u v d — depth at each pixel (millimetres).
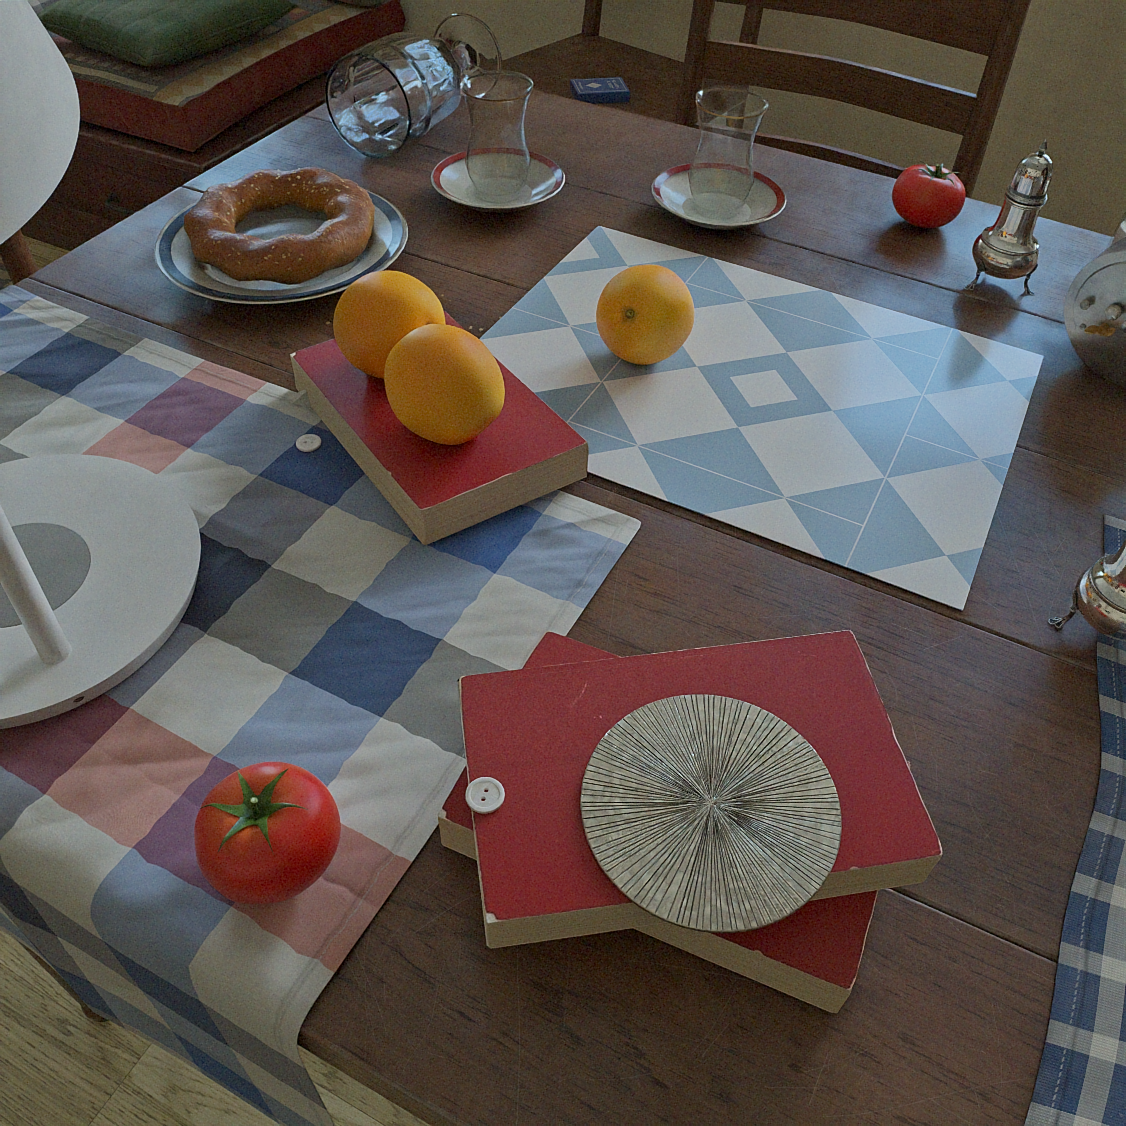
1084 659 528
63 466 580
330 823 409
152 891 421
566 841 388
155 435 630
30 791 453
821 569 570
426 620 532
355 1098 1057
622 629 534
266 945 407
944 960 415
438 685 503
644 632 533
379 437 589
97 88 1844
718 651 447
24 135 344
